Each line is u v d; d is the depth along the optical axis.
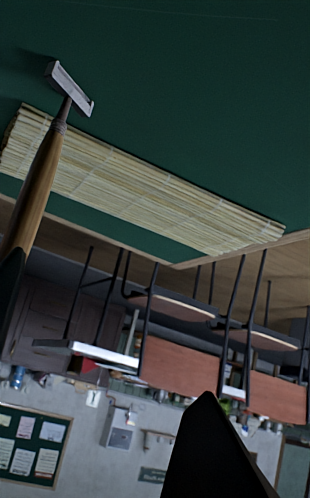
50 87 0.292
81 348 2.241
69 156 0.358
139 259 3.102
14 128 0.334
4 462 4.536
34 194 0.248
